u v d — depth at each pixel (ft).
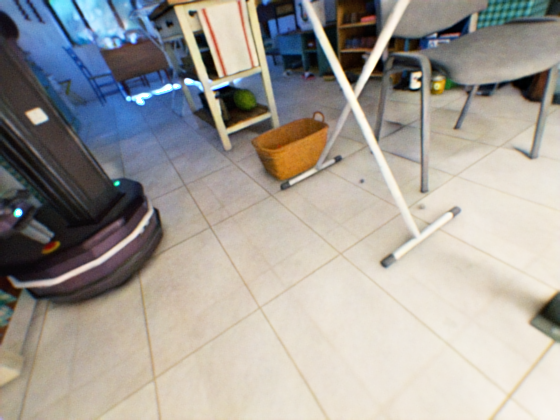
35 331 2.893
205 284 2.941
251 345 2.286
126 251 3.030
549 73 3.083
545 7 4.588
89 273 2.819
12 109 2.215
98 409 2.128
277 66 13.784
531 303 2.117
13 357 2.530
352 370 1.981
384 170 2.698
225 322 2.514
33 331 2.898
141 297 2.973
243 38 4.806
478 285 2.312
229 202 4.192
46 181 2.544
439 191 3.402
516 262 2.415
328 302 2.468
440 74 2.761
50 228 2.964
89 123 11.573
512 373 1.791
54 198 2.679
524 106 4.785
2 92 2.157
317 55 9.408
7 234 2.437
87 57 17.039
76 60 13.802
